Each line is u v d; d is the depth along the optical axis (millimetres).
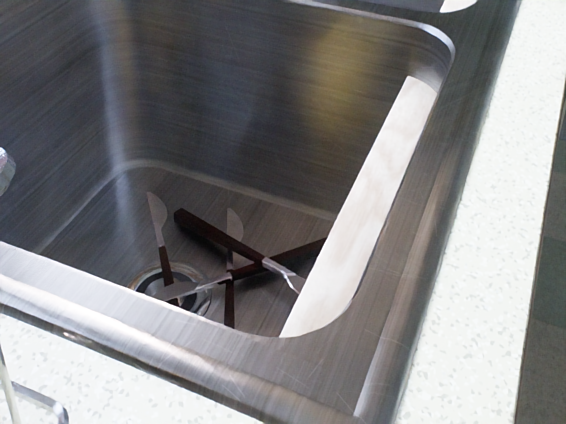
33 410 310
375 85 643
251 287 646
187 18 701
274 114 703
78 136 721
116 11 723
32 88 651
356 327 342
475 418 307
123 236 701
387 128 561
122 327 341
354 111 663
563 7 628
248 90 705
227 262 664
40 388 319
